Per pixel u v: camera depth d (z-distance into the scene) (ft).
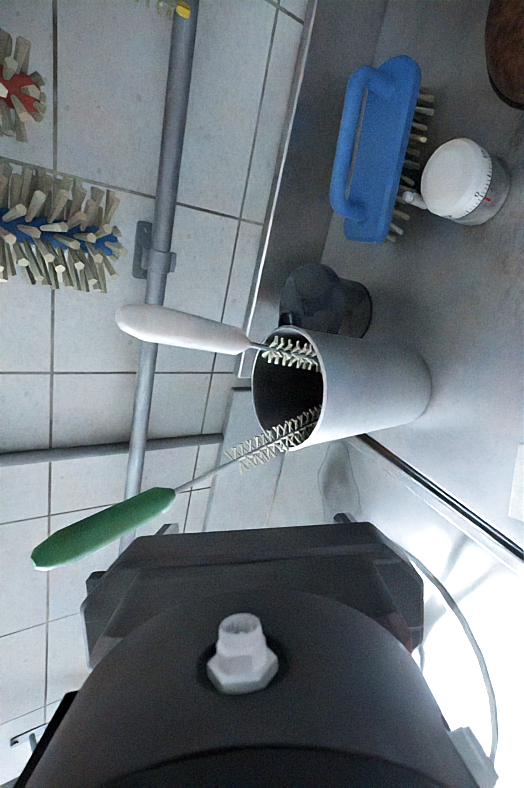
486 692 1.548
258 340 2.088
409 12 1.613
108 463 2.010
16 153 1.328
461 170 1.297
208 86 1.533
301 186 1.840
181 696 0.226
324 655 0.262
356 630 0.305
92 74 1.344
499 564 1.654
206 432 2.255
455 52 1.496
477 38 1.438
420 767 0.210
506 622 1.652
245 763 0.185
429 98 1.555
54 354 1.655
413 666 0.321
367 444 2.031
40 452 1.751
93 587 0.533
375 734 0.215
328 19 1.595
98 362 1.765
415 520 1.926
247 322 2.024
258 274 1.929
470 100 1.471
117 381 1.849
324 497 2.357
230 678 0.234
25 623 2.165
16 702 2.380
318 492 2.390
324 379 1.284
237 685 0.232
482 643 1.734
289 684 0.232
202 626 0.285
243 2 1.480
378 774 0.192
